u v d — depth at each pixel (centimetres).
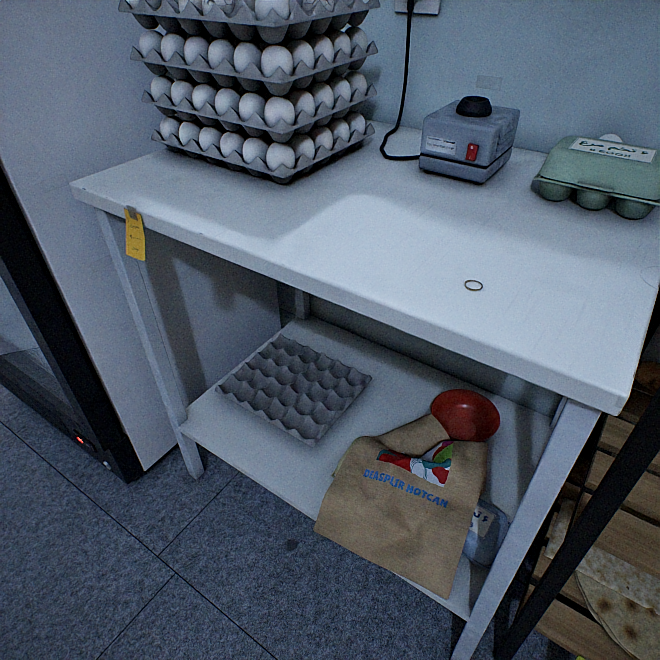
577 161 61.3
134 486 121.8
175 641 94.8
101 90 78.2
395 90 90.9
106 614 98.6
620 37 68.0
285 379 118.9
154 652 93.3
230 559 107.3
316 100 70.0
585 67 72.2
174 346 113.6
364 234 59.3
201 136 74.3
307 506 93.7
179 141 78.5
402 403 114.4
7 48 65.7
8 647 94.1
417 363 125.1
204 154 74.7
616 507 54.1
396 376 121.4
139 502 118.3
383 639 94.9
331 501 88.5
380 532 85.8
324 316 139.5
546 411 111.5
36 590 102.3
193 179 73.2
